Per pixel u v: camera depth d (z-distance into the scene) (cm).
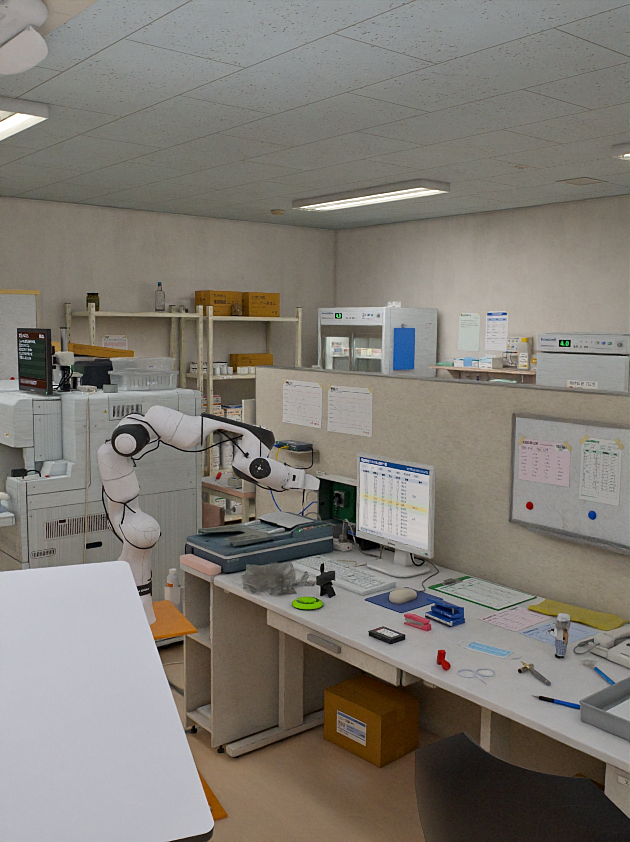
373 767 319.2
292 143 404.9
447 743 140.2
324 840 273.8
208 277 695.0
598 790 123.7
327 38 255.4
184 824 118.8
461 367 641.2
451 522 330.5
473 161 444.8
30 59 253.1
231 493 441.9
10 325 573.1
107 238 636.0
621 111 338.5
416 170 472.4
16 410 382.0
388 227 722.1
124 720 137.2
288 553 337.1
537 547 299.4
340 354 698.5
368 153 426.7
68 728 134.2
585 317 579.8
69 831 115.7
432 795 141.4
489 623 270.0
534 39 254.4
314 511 397.3
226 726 329.4
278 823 282.9
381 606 285.2
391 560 335.2
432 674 230.2
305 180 509.1
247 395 731.2
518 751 312.2
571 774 294.6
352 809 291.4
